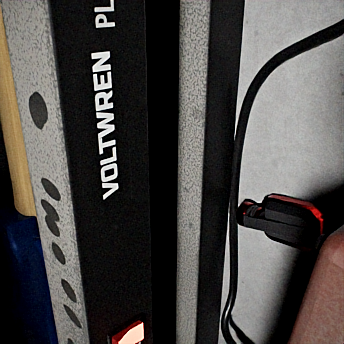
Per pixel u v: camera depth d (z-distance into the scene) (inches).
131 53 6.68
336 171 8.85
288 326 11.41
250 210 10.24
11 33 6.68
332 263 4.47
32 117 7.05
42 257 17.33
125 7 6.31
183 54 9.60
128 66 6.72
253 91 9.64
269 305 11.75
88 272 7.69
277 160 9.98
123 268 8.33
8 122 19.16
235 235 11.71
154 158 19.95
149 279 9.05
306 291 4.99
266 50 9.29
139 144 7.48
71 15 5.76
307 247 9.39
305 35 8.47
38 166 7.56
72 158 6.58
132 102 7.03
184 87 9.91
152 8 16.88
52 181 7.25
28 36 6.21
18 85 7.12
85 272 7.64
